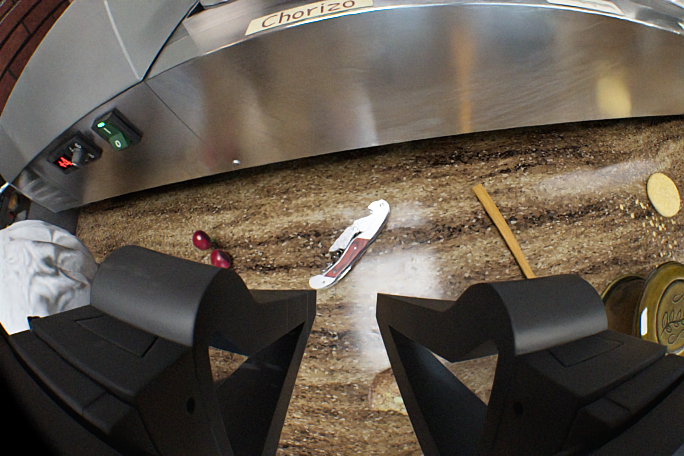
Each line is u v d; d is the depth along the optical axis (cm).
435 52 16.1
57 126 11.0
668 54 15.8
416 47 15.5
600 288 24.5
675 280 16.3
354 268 27.5
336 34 13.8
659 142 32.7
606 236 27.2
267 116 18.8
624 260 25.5
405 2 12.9
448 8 13.1
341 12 12.8
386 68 16.8
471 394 5.3
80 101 10.8
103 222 30.7
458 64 17.2
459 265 27.2
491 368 22.1
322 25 13.1
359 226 27.9
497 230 28.6
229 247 28.8
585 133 33.8
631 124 34.4
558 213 29.0
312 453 17.7
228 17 13.9
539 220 28.8
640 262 25.1
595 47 16.0
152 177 22.5
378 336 24.3
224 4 12.5
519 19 14.0
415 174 32.1
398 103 20.1
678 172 30.1
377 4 13.0
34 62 5.9
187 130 17.9
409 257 27.9
